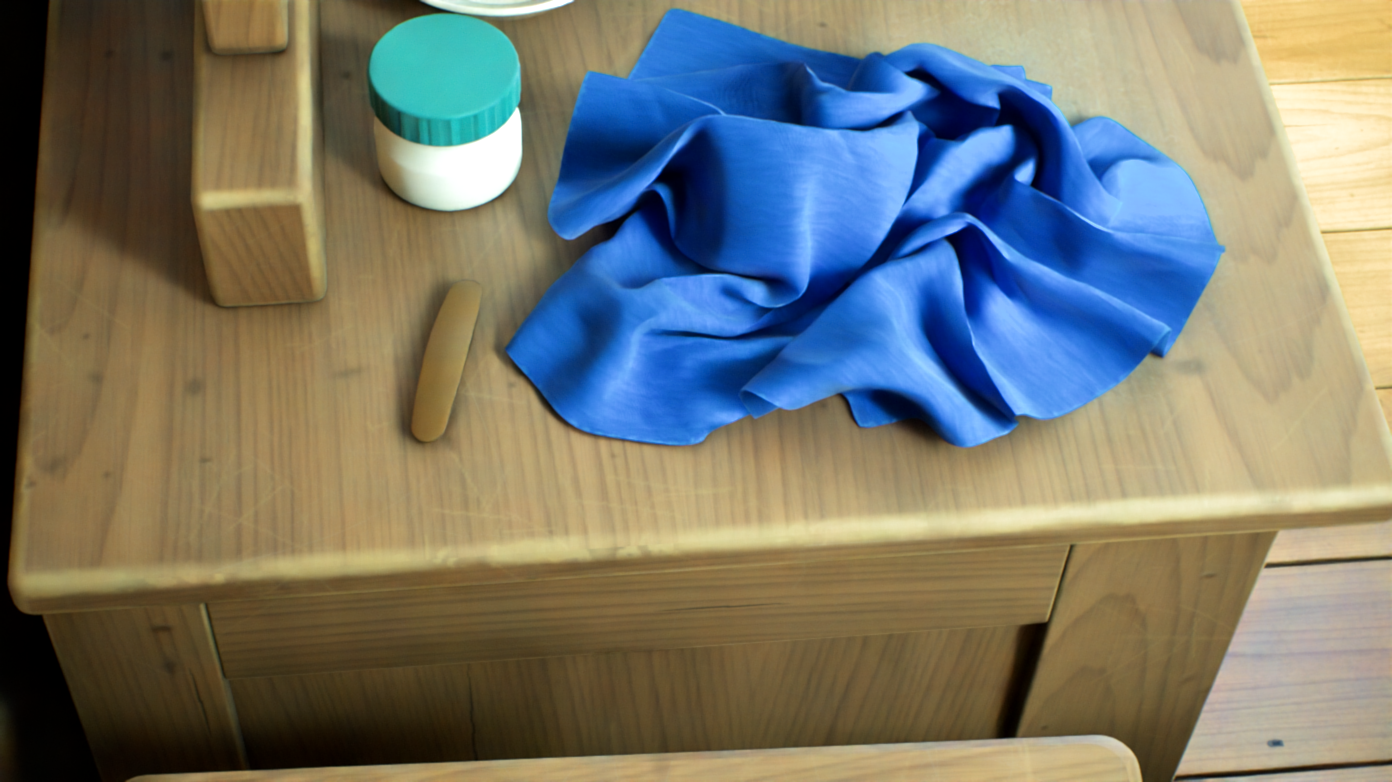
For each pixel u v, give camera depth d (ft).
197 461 2.472
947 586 2.656
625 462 2.479
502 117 2.593
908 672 2.855
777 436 2.502
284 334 2.573
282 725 2.825
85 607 2.417
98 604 2.414
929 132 2.689
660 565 2.449
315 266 2.543
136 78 2.796
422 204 2.666
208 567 2.399
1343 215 6.284
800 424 2.511
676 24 2.855
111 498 2.444
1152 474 2.479
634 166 2.563
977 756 2.110
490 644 2.670
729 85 2.753
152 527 2.423
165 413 2.508
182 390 2.527
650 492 2.457
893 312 2.502
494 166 2.638
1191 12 2.886
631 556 2.433
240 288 2.558
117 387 2.528
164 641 2.601
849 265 2.568
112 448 2.481
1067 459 2.489
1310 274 2.643
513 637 2.662
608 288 2.510
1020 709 2.921
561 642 2.680
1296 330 2.596
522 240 2.657
